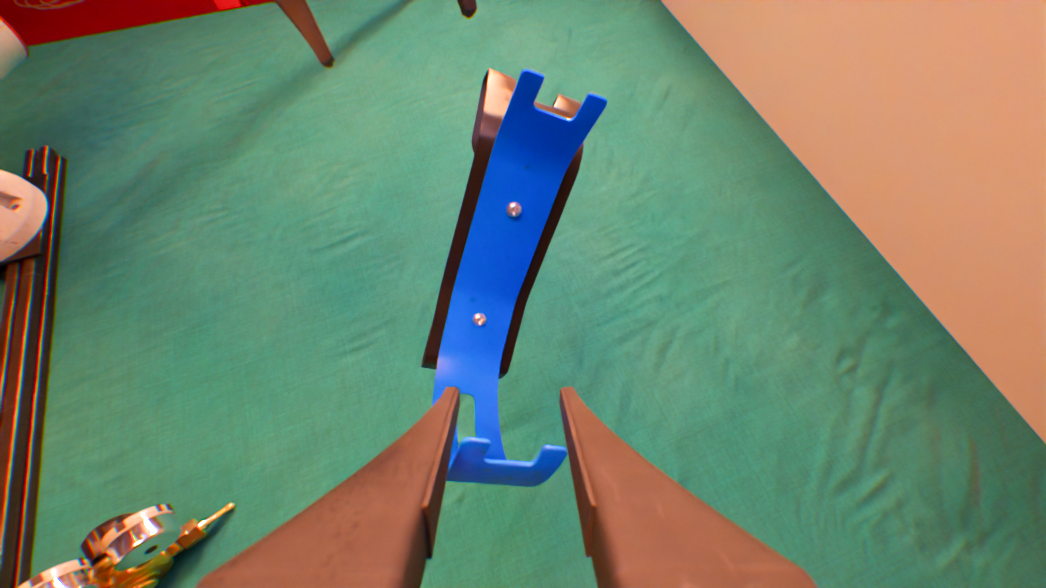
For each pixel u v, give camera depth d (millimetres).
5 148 639
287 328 525
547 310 545
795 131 656
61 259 559
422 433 121
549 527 438
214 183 620
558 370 511
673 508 92
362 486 98
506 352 236
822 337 538
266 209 602
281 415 480
